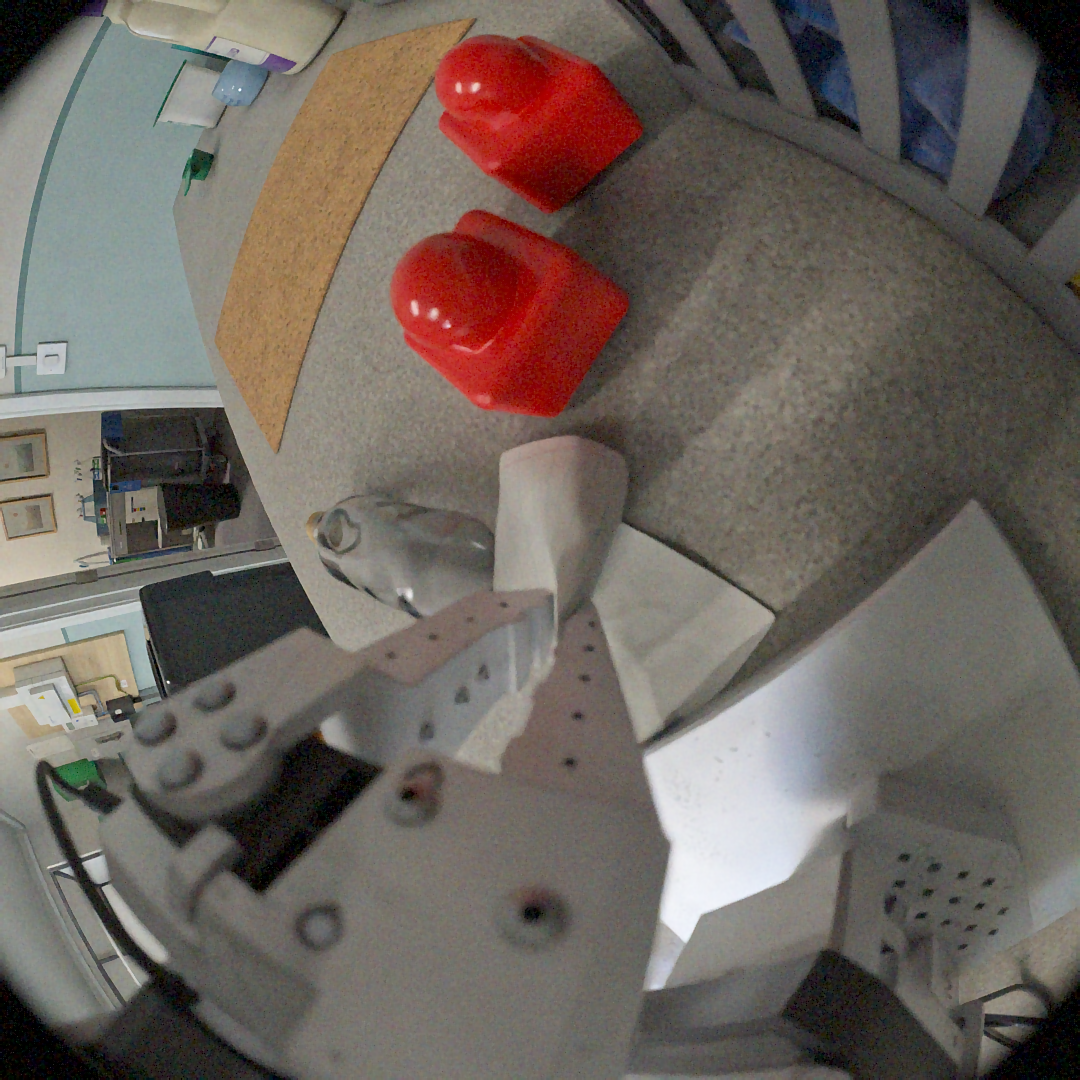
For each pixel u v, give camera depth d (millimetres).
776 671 101
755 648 116
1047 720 57
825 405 97
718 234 104
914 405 84
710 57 61
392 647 79
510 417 153
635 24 62
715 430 115
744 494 113
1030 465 67
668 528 127
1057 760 53
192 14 116
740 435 112
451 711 79
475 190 148
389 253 180
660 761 122
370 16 178
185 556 1559
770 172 90
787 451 105
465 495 170
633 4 66
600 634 89
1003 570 65
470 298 91
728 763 110
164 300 749
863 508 96
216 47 160
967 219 53
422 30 148
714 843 114
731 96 75
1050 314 50
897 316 82
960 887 57
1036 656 60
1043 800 54
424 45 149
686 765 117
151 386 877
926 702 78
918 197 62
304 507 247
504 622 91
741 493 114
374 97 175
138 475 2265
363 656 75
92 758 1444
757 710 104
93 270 545
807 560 106
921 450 85
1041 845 51
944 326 75
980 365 71
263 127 283
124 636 1318
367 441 202
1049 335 56
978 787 68
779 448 106
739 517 115
